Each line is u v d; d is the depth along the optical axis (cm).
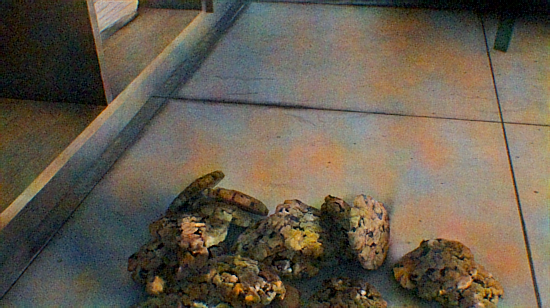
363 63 125.3
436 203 83.5
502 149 95.2
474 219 80.3
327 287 68.3
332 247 70.1
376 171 90.6
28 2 82.7
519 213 81.5
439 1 159.1
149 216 82.3
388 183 87.9
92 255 75.7
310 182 88.5
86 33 83.4
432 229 78.7
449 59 126.2
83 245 77.4
